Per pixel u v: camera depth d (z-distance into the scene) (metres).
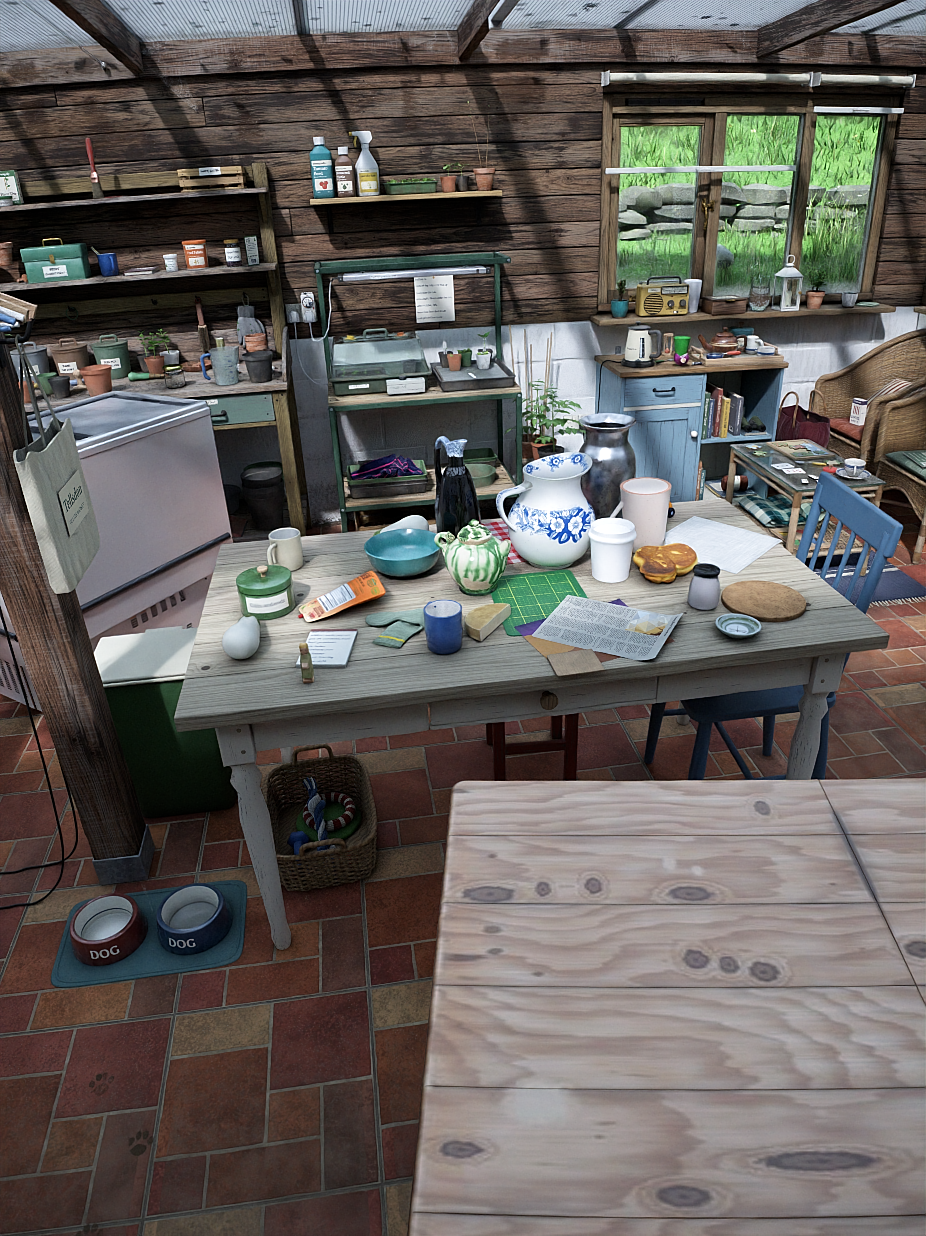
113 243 3.666
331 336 4.014
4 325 1.363
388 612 1.907
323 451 4.277
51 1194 1.501
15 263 3.638
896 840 1.196
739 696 2.110
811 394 4.241
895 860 1.162
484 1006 0.986
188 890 2.110
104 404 3.150
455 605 1.759
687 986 0.998
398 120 3.612
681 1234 0.754
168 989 1.913
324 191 3.601
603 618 1.853
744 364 3.956
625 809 1.283
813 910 1.091
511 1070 0.911
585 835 1.237
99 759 2.024
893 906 1.089
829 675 1.840
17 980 1.939
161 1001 1.884
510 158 3.755
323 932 2.052
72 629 1.881
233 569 2.167
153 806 2.417
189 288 3.810
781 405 4.251
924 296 4.346
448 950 1.061
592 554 2.014
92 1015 1.852
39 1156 1.565
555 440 4.079
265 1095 1.677
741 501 4.066
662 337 4.262
